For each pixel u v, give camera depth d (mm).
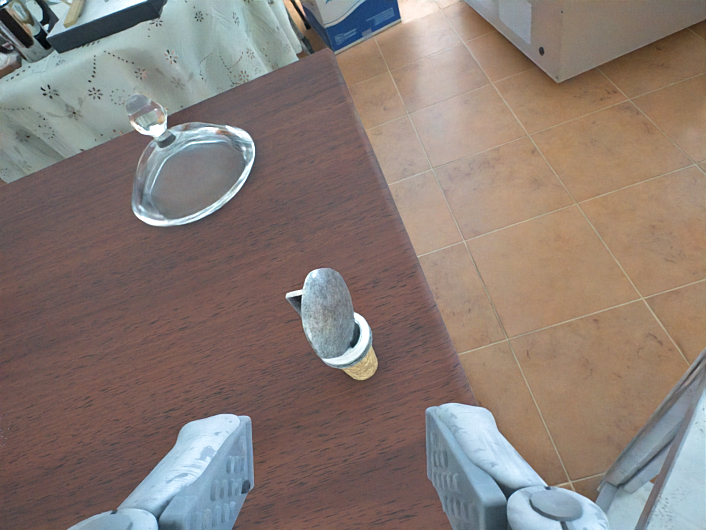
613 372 993
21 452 273
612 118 1411
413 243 1356
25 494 256
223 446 80
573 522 53
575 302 1108
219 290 302
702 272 1061
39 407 289
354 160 339
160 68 986
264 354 263
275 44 1182
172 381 271
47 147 1079
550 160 1386
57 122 970
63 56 951
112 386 282
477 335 1132
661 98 1400
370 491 204
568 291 1129
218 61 1062
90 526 55
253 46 1162
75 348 310
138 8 900
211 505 69
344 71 2020
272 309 280
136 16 912
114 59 916
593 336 1049
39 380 303
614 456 904
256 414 243
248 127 407
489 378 1063
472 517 62
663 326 1018
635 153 1310
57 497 249
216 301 298
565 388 1002
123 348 298
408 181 1511
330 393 237
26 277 374
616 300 1082
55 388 295
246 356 266
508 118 1545
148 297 318
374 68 1964
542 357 1055
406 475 204
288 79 435
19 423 287
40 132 1006
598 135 1388
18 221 429
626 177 1272
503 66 1715
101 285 340
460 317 1173
